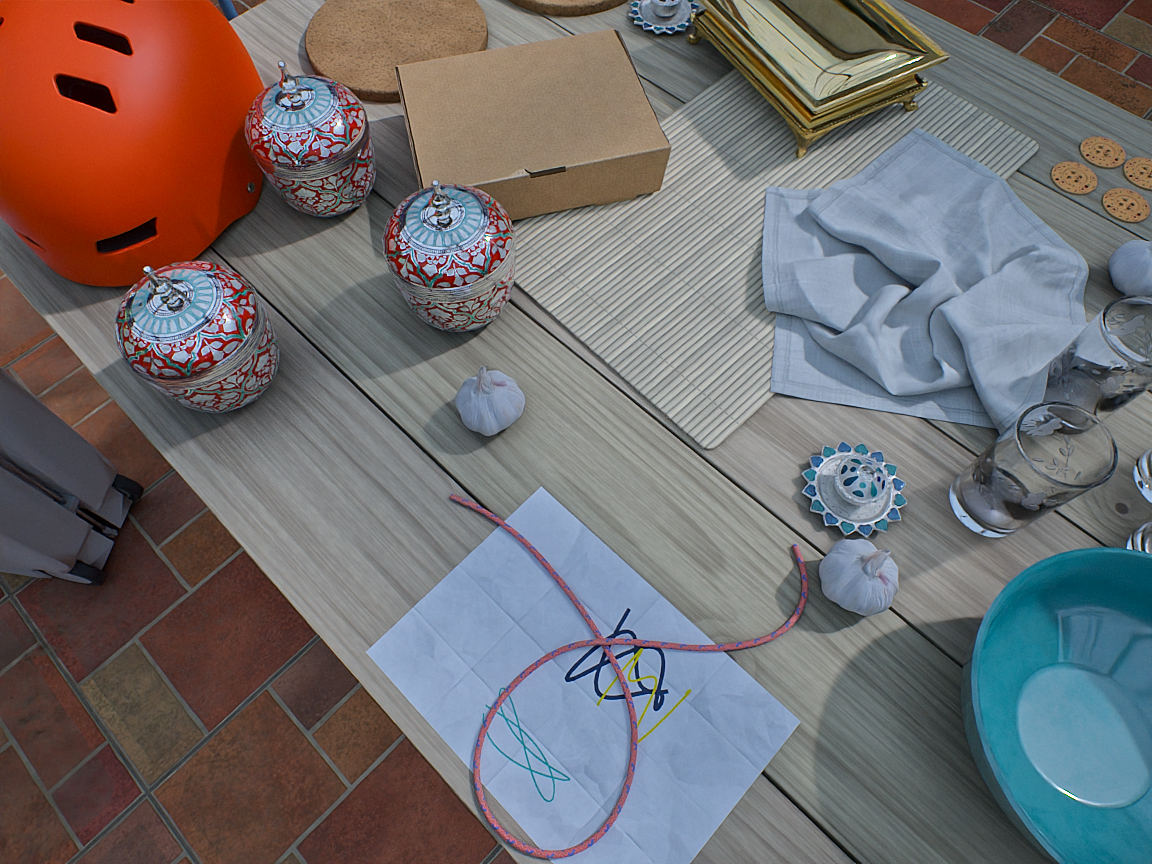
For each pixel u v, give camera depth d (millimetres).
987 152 692
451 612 511
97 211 566
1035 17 1948
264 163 603
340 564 527
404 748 1177
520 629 505
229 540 1336
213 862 1110
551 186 634
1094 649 481
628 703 479
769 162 690
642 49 768
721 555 526
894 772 463
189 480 558
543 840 448
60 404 1467
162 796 1151
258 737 1187
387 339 612
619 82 669
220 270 531
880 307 574
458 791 461
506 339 611
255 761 1172
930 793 457
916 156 689
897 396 580
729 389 583
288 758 1173
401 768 1164
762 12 689
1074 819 438
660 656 496
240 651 1248
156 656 1246
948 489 546
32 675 1235
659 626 504
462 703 484
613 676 490
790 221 657
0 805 1149
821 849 444
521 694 486
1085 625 481
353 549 532
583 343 607
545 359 601
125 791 1155
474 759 465
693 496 547
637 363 595
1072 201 669
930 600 510
